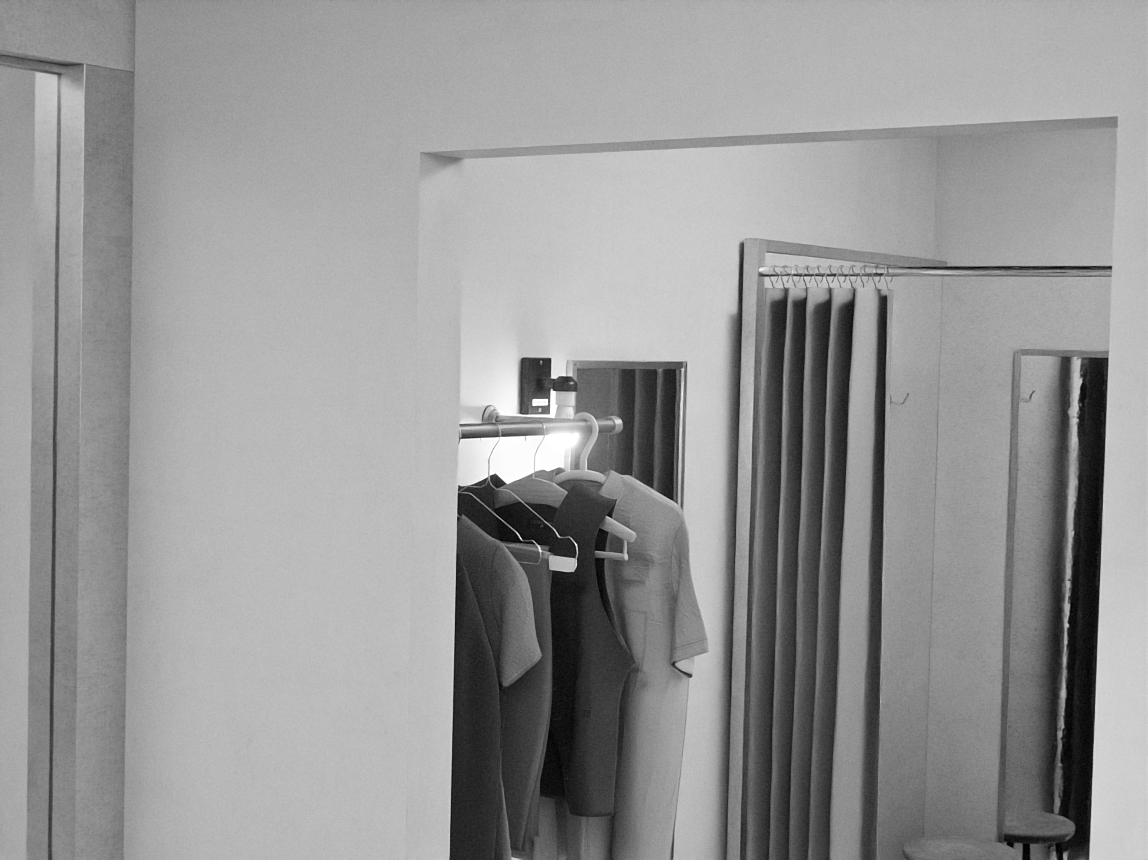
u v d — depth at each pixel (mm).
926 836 5232
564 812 3588
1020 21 2073
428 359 2628
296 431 2744
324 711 2724
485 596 2979
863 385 4273
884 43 2172
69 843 2916
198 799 2886
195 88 2854
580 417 3463
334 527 2704
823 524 4306
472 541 2993
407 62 2602
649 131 2367
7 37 2735
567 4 2438
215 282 2838
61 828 2927
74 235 2876
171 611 2912
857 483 4277
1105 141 5072
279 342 2761
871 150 5027
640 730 3369
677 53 2340
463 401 3646
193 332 2869
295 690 2758
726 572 4504
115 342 2928
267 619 2789
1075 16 2036
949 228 5346
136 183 2938
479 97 2528
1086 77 2031
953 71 2122
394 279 2625
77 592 2891
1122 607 2020
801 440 4407
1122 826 2026
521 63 2484
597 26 2411
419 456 2622
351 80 2665
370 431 2658
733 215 4452
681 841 4393
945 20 2126
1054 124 2098
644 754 3368
